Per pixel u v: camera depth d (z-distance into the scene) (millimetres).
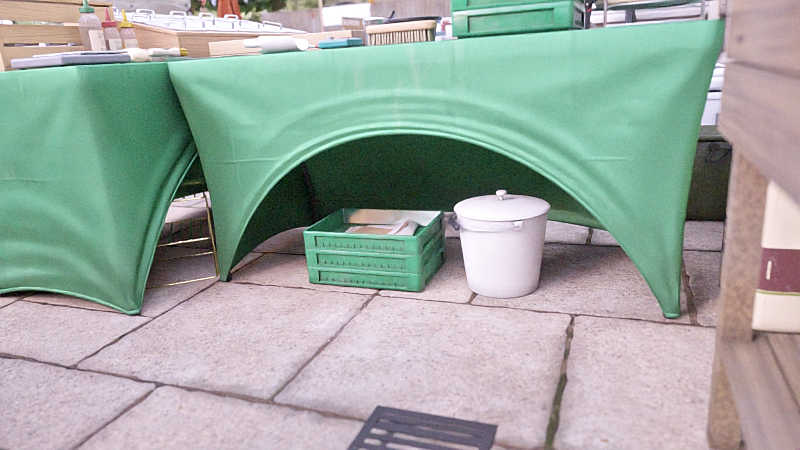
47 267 1820
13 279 1890
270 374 1379
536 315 1588
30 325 1750
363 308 1710
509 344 1442
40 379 1428
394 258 1785
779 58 580
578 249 2075
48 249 1790
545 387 1250
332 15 9530
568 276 1840
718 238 2090
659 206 1423
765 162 613
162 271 2146
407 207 2402
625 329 1477
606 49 1314
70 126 1582
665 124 1340
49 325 1740
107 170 1639
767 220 1338
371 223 2096
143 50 1812
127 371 1438
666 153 1369
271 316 1696
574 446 1061
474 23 1433
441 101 1494
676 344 1388
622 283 1758
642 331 1461
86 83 1523
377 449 1085
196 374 1402
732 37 853
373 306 1715
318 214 2574
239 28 2517
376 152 2400
